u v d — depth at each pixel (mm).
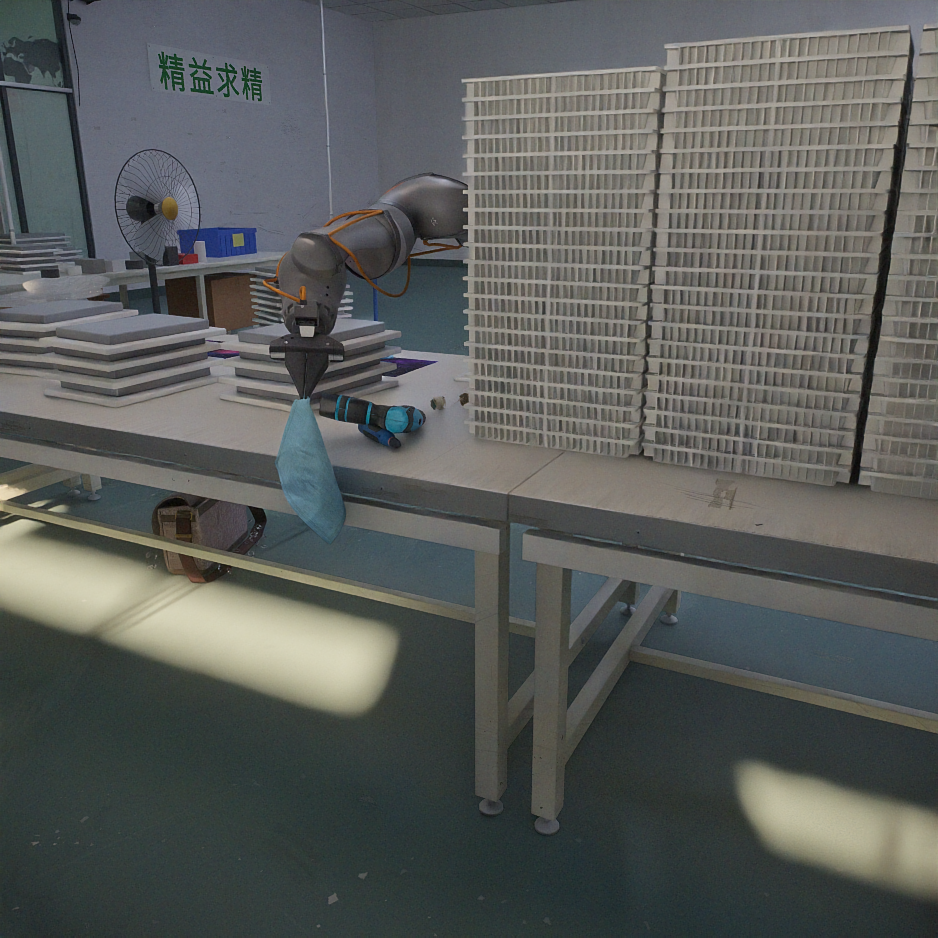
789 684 1899
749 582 1322
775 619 2529
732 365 1481
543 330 1636
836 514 1352
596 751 1941
